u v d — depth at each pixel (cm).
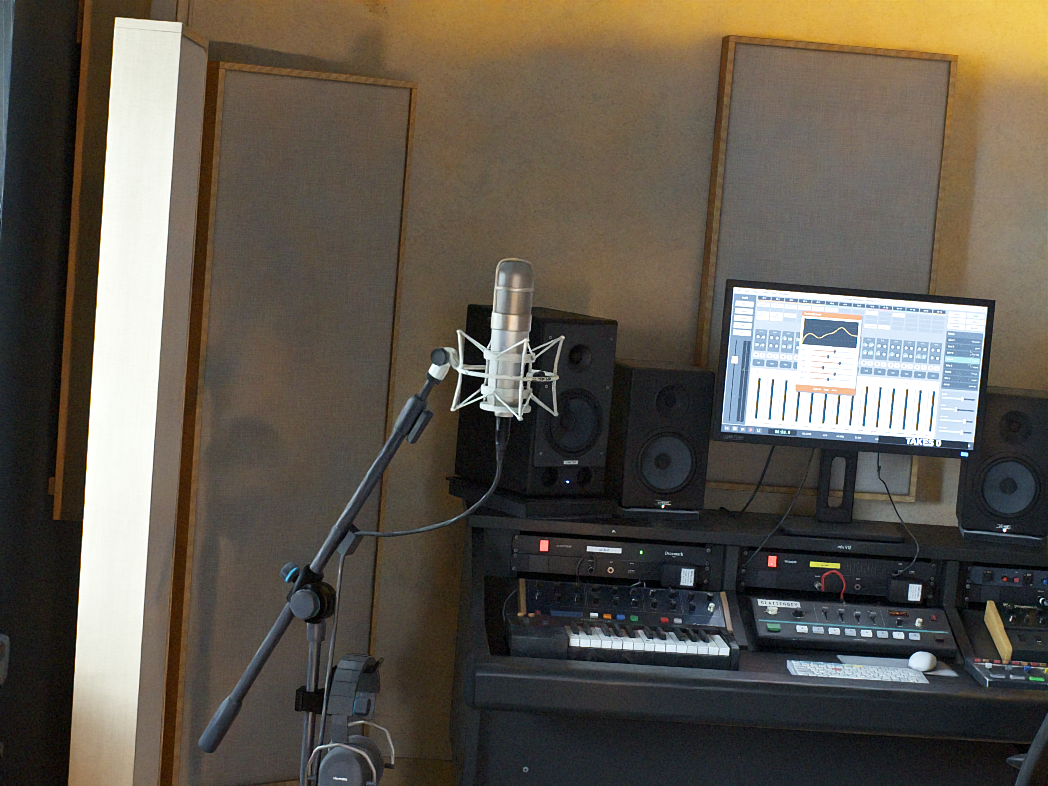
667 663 489.0
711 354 620.7
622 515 552.3
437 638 638.1
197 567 574.7
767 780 510.0
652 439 550.2
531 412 536.8
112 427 414.6
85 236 488.7
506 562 542.5
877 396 550.0
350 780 314.8
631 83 624.9
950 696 478.4
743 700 474.7
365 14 618.4
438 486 633.5
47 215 465.0
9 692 460.5
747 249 618.0
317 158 581.4
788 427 549.4
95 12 483.7
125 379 413.8
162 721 484.0
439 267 627.0
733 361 546.8
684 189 628.9
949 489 642.7
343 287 591.5
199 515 573.2
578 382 541.0
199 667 578.9
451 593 637.0
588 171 626.7
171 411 451.1
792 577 547.1
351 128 586.6
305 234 582.1
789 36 626.2
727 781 509.4
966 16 628.6
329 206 585.7
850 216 618.9
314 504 594.6
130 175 409.9
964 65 630.0
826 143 616.2
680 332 633.1
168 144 409.8
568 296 630.1
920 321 548.8
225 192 565.5
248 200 570.1
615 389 560.2
